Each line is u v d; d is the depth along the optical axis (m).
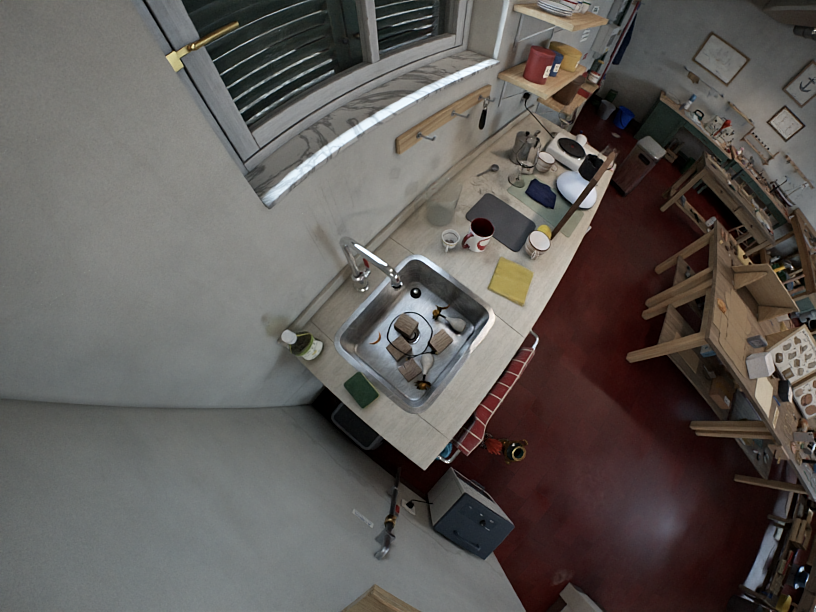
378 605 0.305
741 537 0.995
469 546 0.944
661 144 2.211
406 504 1.095
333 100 0.484
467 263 0.888
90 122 0.117
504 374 0.811
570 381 1.627
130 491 0.237
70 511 0.130
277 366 0.875
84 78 0.086
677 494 1.288
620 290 1.811
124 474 0.249
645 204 2.100
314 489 0.722
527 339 1.719
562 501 1.390
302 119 0.465
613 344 1.688
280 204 0.460
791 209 1.283
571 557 1.248
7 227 0.088
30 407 0.155
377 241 0.878
